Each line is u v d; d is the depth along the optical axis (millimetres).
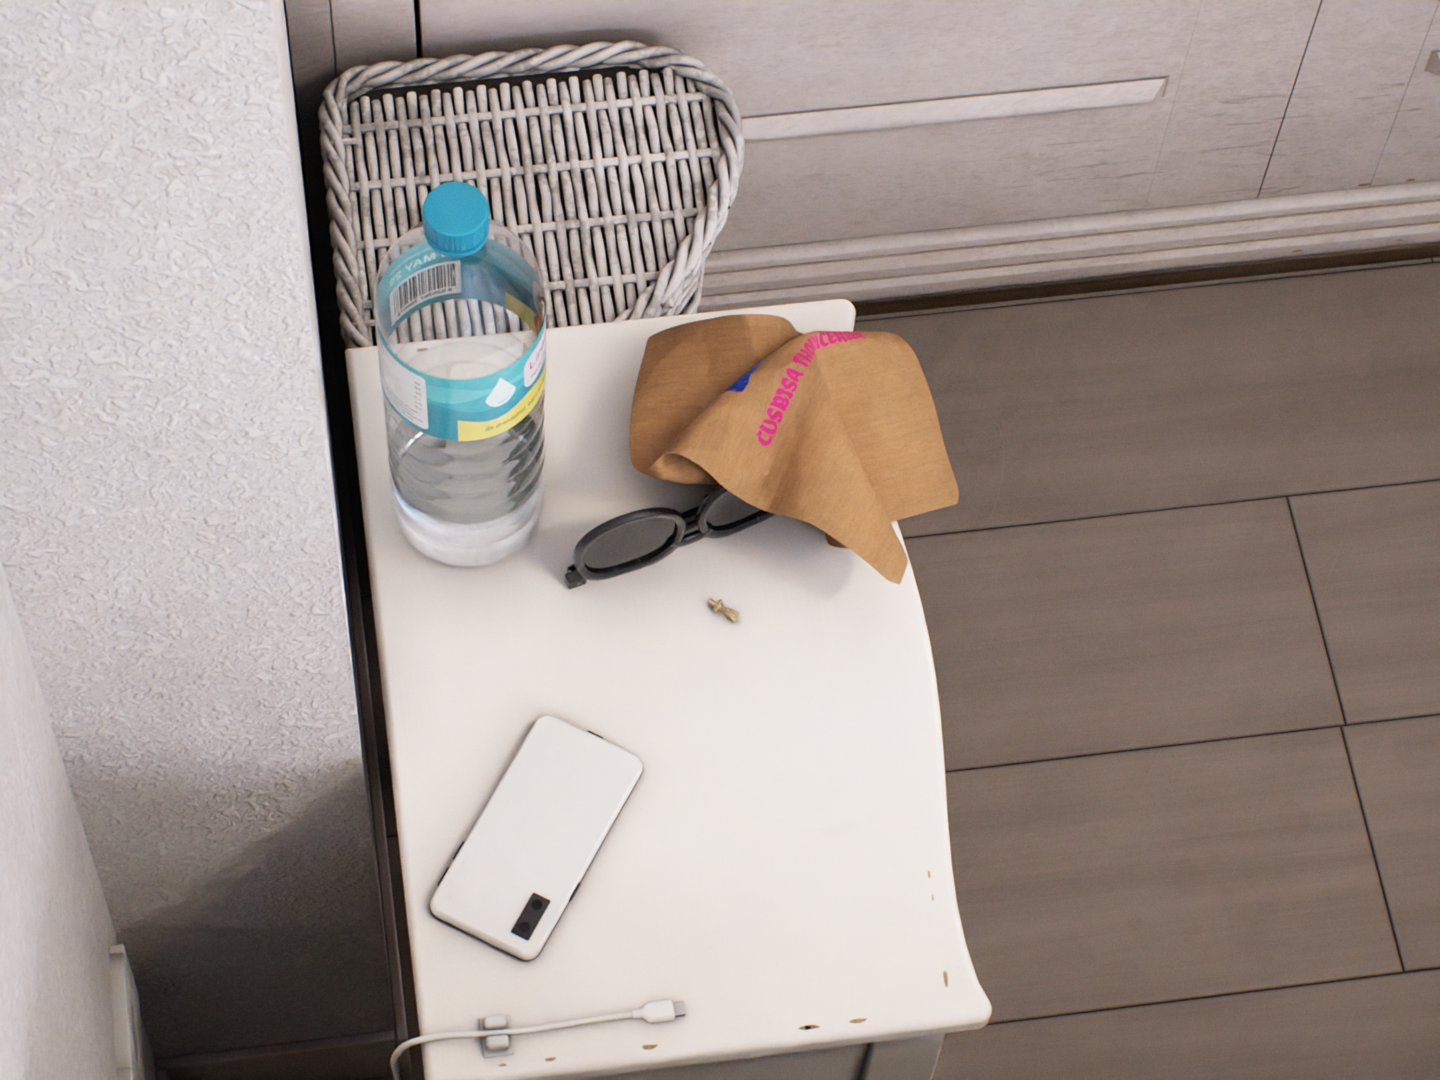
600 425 1936
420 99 2215
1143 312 2595
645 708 1851
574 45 2231
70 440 1507
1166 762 2411
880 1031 1768
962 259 2539
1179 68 2379
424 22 2208
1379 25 2368
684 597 1885
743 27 2263
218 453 1536
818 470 1843
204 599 1657
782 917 1794
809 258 2515
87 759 1797
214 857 1934
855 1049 1841
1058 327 2586
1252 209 2547
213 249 1390
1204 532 2504
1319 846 2384
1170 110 2424
